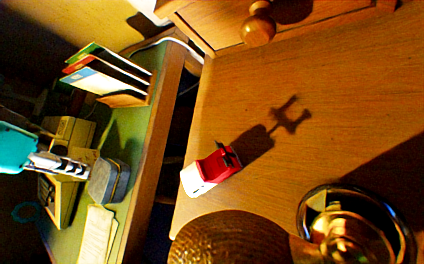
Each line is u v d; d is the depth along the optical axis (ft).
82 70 1.269
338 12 0.524
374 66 0.492
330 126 0.523
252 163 0.641
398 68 0.461
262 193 0.596
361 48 0.520
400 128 0.434
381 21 0.505
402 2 0.476
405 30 0.470
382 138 0.450
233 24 0.643
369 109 0.478
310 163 0.532
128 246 1.351
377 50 0.496
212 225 0.256
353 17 0.531
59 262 1.951
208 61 0.901
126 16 1.745
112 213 1.503
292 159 0.564
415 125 0.420
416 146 0.412
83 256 1.634
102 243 1.492
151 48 1.778
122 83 1.392
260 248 0.213
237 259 0.210
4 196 4.716
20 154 0.701
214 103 0.814
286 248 0.213
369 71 0.496
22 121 0.774
